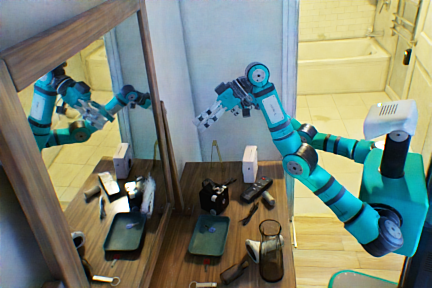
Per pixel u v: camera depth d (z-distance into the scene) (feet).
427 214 3.795
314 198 8.639
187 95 6.183
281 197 4.662
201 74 6.368
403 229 3.653
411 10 11.042
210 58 6.189
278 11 5.656
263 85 3.284
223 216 4.359
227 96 3.253
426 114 7.665
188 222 4.422
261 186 4.781
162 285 3.672
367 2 14.154
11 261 1.896
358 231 3.383
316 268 6.921
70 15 2.516
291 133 3.440
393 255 7.040
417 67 8.495
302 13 14.603
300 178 3.515
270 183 4.871
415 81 8.581
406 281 4.367
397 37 12.060
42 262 2.142
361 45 14.581
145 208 3.315
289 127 3.412
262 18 5.738
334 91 13.579
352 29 14.745
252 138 6.984
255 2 5.620
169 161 4.112
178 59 5.605
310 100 13.356
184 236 4.226
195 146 6.764
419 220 3.524
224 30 5.904
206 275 3.723
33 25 2.118
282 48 5.963
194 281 3.675
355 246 7.295
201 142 7.165
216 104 3.276
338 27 14.756
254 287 3.549
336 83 13.386
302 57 15.250
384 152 3.755
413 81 8.742
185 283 3.665
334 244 7.382
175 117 5.314
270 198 4.522
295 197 8.732
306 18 14.691
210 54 6.150
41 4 2.202
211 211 4.417
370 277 5.712
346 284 5.638
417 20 9.996
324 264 6.984
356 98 13.129
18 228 1.946
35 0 2.148
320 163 9.852
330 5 14.338
